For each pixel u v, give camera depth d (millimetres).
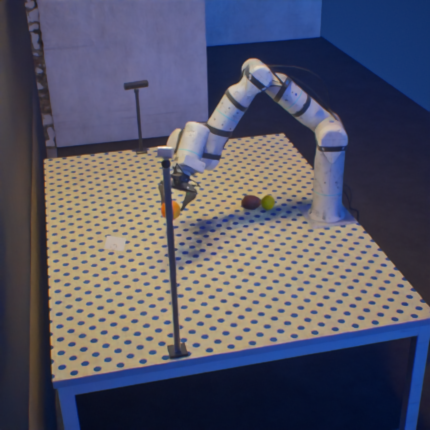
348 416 3123
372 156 5591
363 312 2460
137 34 5575
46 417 2628
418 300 2516
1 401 1566
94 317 2466
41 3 5307
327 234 2939
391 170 5355
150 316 2464
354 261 2751
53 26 5403
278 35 8666
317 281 2635
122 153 3726
